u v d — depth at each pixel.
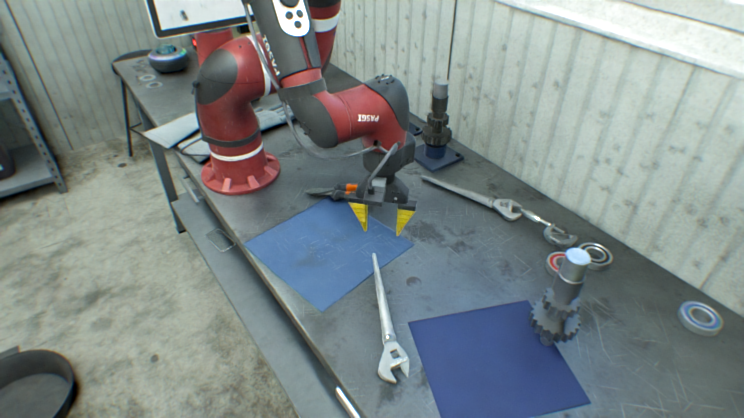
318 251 1.058
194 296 2.092
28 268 2.215
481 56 1.264
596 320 0.923
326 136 0.785
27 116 2.377
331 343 0.877
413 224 1.141
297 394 1.522
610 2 0.983
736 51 0.835
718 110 0.850
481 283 0.995
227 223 1.140
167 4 0.965
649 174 0.999
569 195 1.189
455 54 1.341
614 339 0.889
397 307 0.944
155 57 1.771
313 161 1.352
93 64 2.843
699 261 0.977
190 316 2.006
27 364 1.761
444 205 1.200
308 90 0.753
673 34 0.907
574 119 1.100
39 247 2.325
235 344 1.900
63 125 2.916
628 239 1.096
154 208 2.569
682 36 0.896
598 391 0.806
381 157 0.889
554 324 0.821
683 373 0.834
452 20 1.303
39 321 1.980
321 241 1.089
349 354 0.859
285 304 0.949
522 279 1.005
